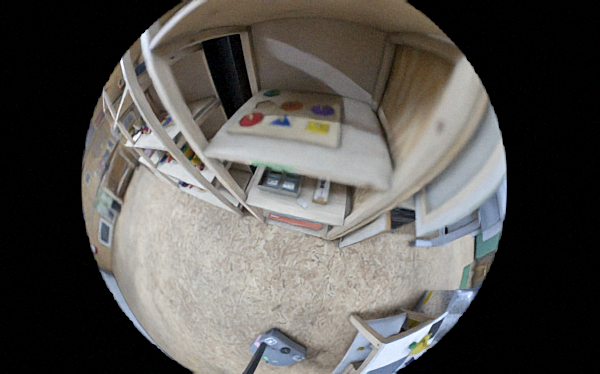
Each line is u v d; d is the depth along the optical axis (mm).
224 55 322
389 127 309
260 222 1011
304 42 264
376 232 326
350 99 400
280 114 327
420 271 655
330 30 202
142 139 446
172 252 827
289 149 272
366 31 162
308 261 854
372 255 830
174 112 169
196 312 549
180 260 801
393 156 282
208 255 860
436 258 660
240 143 290
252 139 294
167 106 154
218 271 799
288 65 355
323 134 282
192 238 923
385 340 175
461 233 349
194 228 972
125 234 774
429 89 108
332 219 532
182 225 979
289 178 614
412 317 299
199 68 357
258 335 519
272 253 890
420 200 229
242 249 902
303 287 756
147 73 101
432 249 727
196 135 251
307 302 692
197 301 619
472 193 62
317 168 246
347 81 356
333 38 227
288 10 108
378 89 317
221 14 58
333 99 393
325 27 196
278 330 543
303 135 279
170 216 1019
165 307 448
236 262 848
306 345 465
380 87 307
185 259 814
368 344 308
